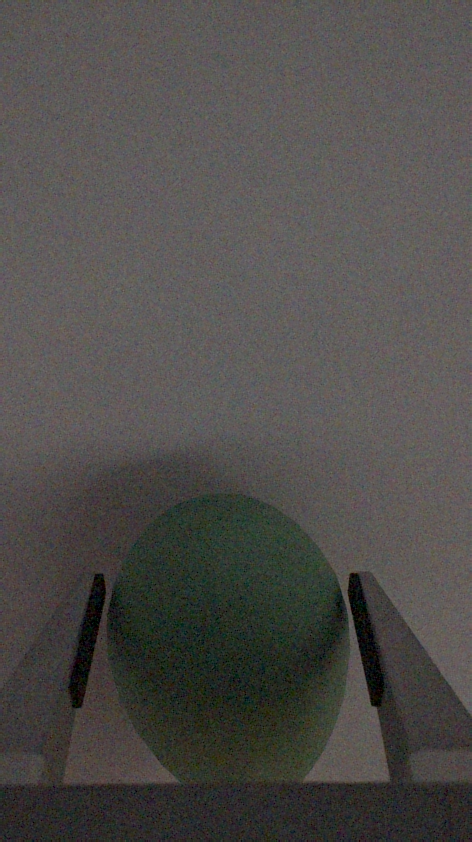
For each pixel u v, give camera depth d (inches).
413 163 7.44
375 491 7.86
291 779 6.12
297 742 5.82
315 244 7.43
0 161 6.98
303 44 7.16
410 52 7.29
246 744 5.64
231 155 7.22
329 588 6.11
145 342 7.36
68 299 7.22
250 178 7.27
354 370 7.66
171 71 7.05
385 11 7.21
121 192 7.14
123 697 6.09
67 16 6.88
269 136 7.24
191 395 7.49
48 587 7.58
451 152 7.47
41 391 7.31
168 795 3.49
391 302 7.61
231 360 7.49
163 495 7.59
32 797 3.48
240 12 7.06
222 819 3.39
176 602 5.62
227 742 5.62
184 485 7.60
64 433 7.39
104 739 7.87
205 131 7.16
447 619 8.16
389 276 7.57
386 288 7.58
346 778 8.27
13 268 7.12
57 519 7.49
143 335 7.35
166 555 5.86
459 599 8.14
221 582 5.61
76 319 7.25
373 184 7.42
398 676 5.22
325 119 7.28
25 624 7.60
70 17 6.89
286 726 5.68
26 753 4.46
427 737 4.71
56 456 7.41
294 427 7.66
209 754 5.70
